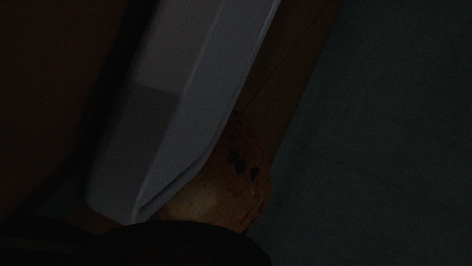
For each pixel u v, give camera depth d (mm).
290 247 1022
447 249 976
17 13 161
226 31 248
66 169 233
